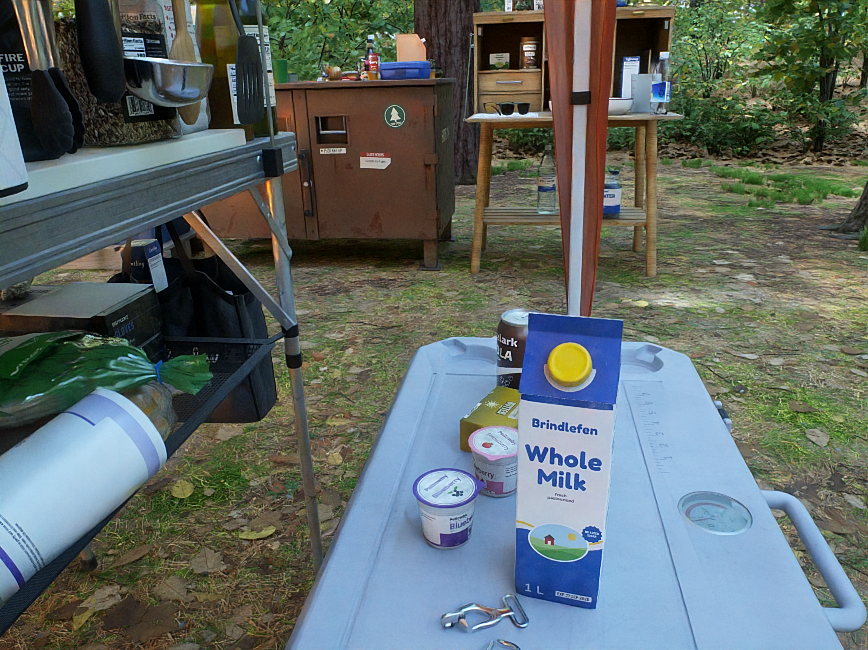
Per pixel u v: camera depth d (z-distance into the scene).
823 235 3.504
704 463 0.695
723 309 2.469
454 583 0.541
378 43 5.452
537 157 7.025
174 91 0.514
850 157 6.302
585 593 0.504
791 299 2.553
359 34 10.546
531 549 0.504
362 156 2.912
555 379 0.449
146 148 0.557
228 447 1.638
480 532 0.601
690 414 0.794
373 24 10.685
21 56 0.459
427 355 0.986
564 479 0.472
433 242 3.049
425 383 0.896
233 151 0.708
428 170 2.893
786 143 7.648
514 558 0.567
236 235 3.140
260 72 0.727
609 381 0.446
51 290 0.927
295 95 2.854
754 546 0.571
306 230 3.080
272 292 2.829
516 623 0.495
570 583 0.505
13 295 0.875
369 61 3.018
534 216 3.048
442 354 0.989
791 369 1.963
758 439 1.599
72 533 0.539
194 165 0.626
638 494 0.647
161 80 0.505
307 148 2.934
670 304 2.539
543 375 0.459
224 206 3.093
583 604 0.509
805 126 9.228
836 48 6.177
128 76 0.507
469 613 0.510
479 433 0.663
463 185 5.410
